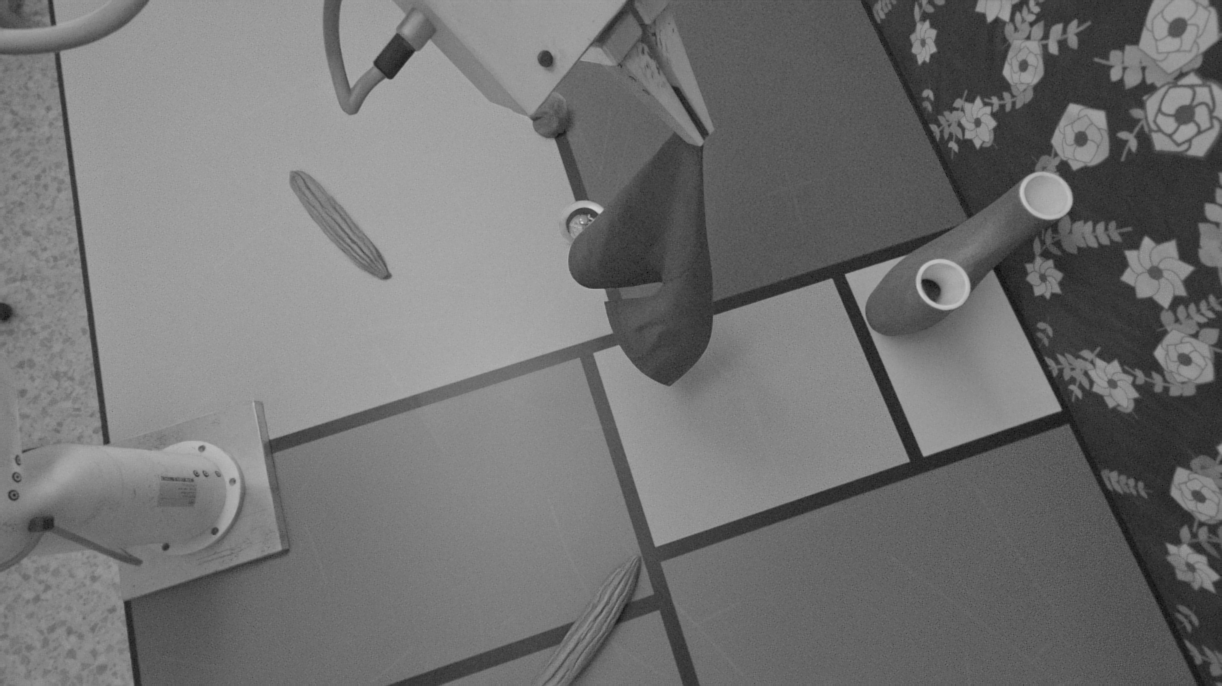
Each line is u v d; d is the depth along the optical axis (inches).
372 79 8.89
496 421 28.51
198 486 25.08
